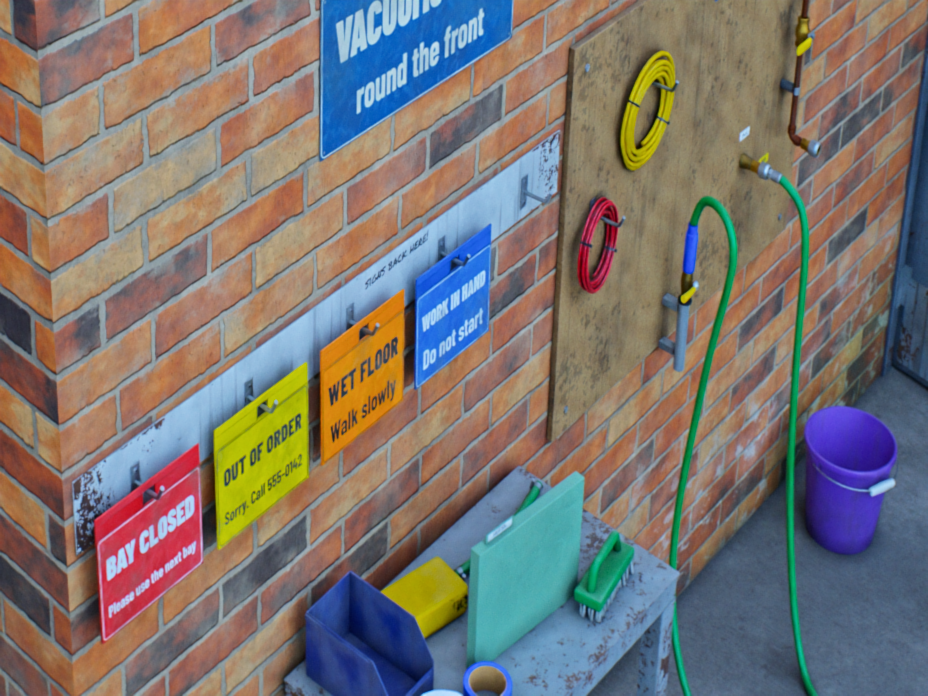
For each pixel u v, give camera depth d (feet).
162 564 10.663
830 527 17.264
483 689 12.019
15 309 9.917
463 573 12.783
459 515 13.450
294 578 12.010
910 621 16.663
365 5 11.023
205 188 10.339
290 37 10.576
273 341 11.164
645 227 14.422
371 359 11.794
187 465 10.624
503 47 12.319
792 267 17.000
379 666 12.163
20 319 9.907
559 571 12.492
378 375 11.899
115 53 9.520
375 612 12.153
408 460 12.718
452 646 12.331
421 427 12.740
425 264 12.235
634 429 15.317
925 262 18.962
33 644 10.784
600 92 13.347
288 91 10.687
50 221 9.467
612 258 13.919
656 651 13.029
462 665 12.195
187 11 9.857
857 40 16.825
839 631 16.558
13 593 10.796
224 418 10.985
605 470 15.096
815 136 16.647
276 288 11.075
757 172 15.326
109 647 10.718
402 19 11.346
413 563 12.960
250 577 11.627
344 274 11.577
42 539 10.372
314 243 11.253
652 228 14.518
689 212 14.948
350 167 11.339
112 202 9.786
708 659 16.276
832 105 16.763
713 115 14.837
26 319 9.862
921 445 18.623
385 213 11.753
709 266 15.494
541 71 12.765
